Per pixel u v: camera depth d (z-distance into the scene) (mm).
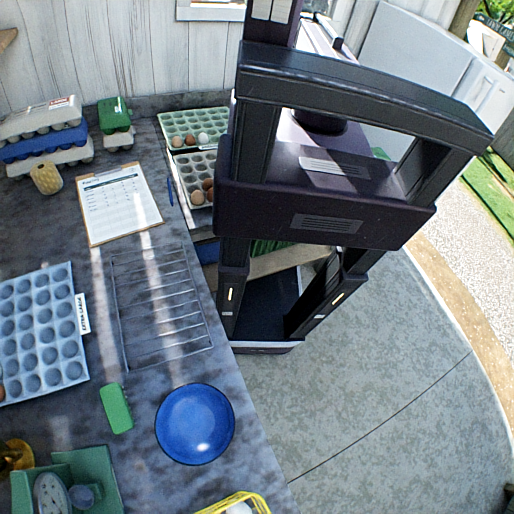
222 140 502
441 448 1298
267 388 1369
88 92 849
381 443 1290
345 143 593
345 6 909
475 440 1332
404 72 968
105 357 544
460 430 1367
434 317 1789
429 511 1070
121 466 438
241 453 494
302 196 477
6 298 550
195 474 458
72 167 816
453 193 2721
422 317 1772
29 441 411
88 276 634
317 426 1301
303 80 305
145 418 497
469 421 1404
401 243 613
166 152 924
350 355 1542
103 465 415
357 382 1460
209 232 876
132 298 627
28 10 510
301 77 301
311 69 316
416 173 476
